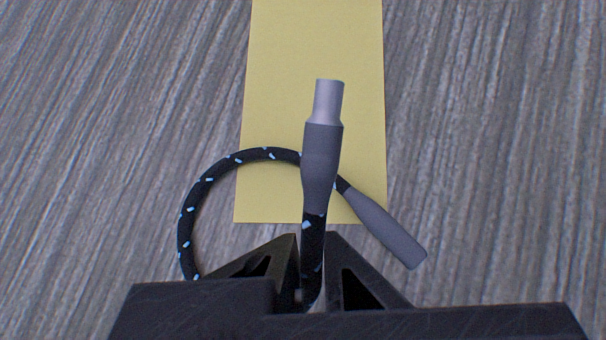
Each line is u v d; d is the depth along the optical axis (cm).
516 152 19.4
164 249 20.6
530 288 17.6
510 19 21.6
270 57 23.0
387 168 20.1
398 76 21.6
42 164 23.3
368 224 18.4
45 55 25.7
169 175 21.8
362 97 21.4
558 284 17.4
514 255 18.1
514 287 17.7
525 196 18.8
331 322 6.9
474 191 19.2
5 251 21.9
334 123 9.9
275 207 20.3
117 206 21.7
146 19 25.4
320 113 10.0
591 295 17.1
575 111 19.6
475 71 21.0
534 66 20.6
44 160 23.3
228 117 22.4
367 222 18.4
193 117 22.7
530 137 19.6
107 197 22.0
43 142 23.7
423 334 6.5
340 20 23.1
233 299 7.4
